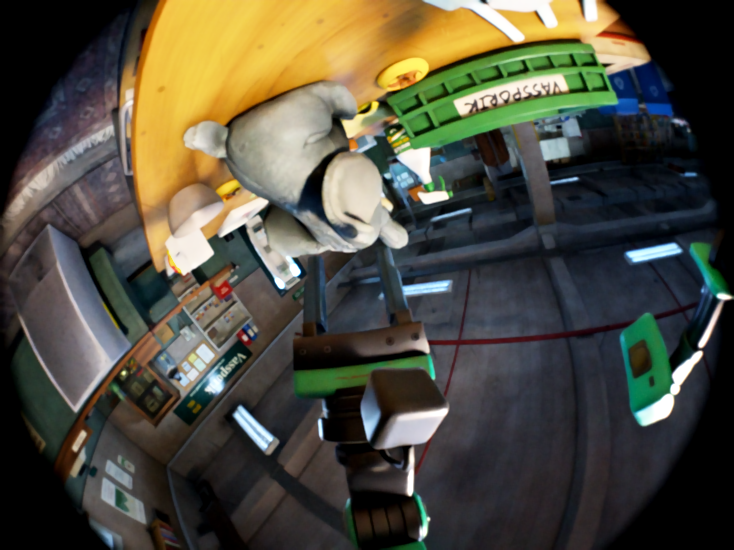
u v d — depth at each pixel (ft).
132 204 2.795
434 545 2.357
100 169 1.165
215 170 0.779
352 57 0.449
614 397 2.669
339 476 5.755
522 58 0.406
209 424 8.509
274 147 0.506
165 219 0.804
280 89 0.482
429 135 0.918
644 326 0.212
